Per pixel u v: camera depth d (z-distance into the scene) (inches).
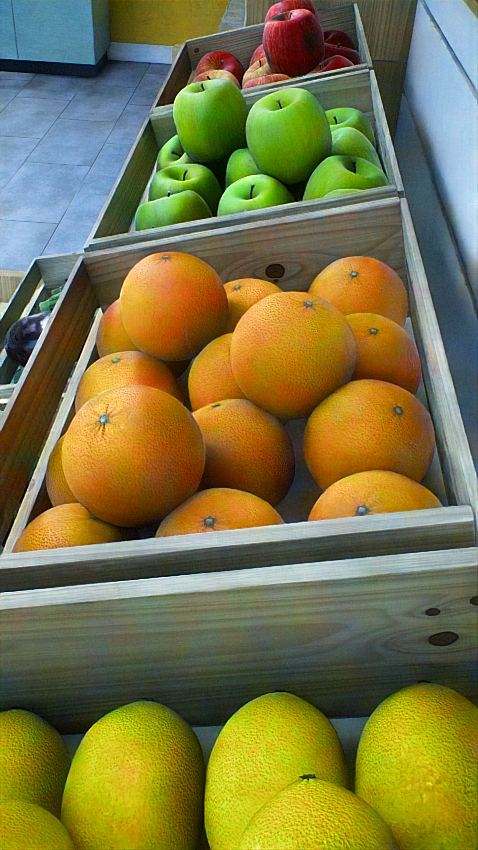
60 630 13.31
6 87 170.98
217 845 11.54
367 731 12.07
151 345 20.48
